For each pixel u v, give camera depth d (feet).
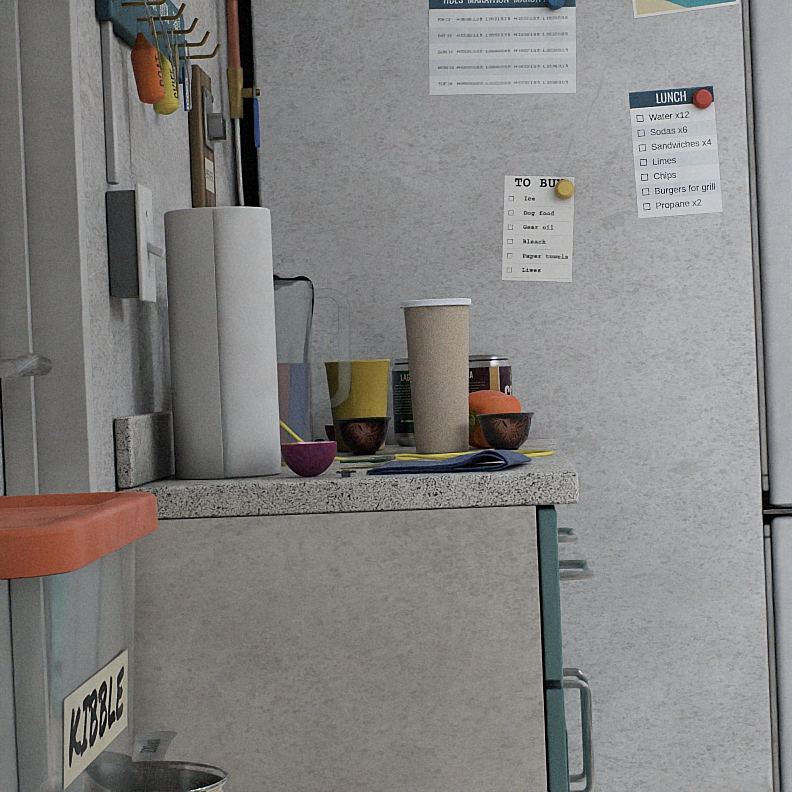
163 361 7.305
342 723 6.278
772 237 9.204
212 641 6.298
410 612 6.262
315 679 6.281
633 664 9.264
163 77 6.716
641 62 9.227
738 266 9.214
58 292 5.936
